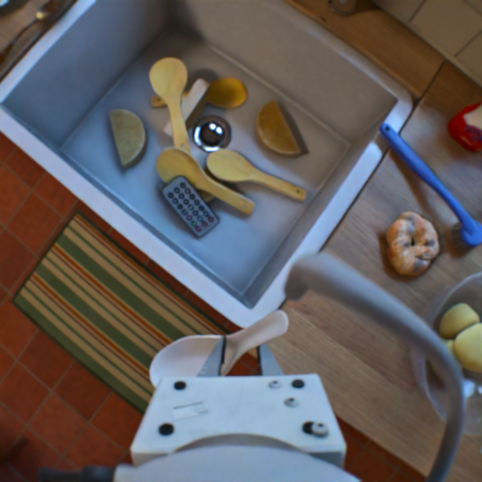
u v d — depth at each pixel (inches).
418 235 19.00
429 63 21.35
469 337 16.44
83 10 21.17
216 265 28.65
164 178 27.54
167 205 29.03
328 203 20.66
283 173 29.74
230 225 29.06
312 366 18.83
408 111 21.25
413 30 21.70
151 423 4.72
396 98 21.46
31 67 20.60
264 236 29.07
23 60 20.60
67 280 53.42
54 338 52.27
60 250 53.89
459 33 19.21
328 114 28.60
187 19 29.24
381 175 20.24
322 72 24.35
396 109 21.22
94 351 52.36
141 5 25.54
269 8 21.87
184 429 4.60
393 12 21.54
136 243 19.59
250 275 28.67
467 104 21.14
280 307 19.36
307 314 19.15
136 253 54.58
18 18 20.53
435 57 21.44
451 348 17.10
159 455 4.17
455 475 18.35
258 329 8.62
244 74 30.66
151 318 53.36
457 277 19.75
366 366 18.94
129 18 25.47
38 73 21.46
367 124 26.09
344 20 21.41
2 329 52.19
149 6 26.43
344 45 21.60
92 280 53.60
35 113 23.71
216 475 2.75
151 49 30.61
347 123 27.84
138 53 29.81
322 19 21.34
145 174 29.25
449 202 18.82
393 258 19.00
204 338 10.64
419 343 2.35
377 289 2.00
